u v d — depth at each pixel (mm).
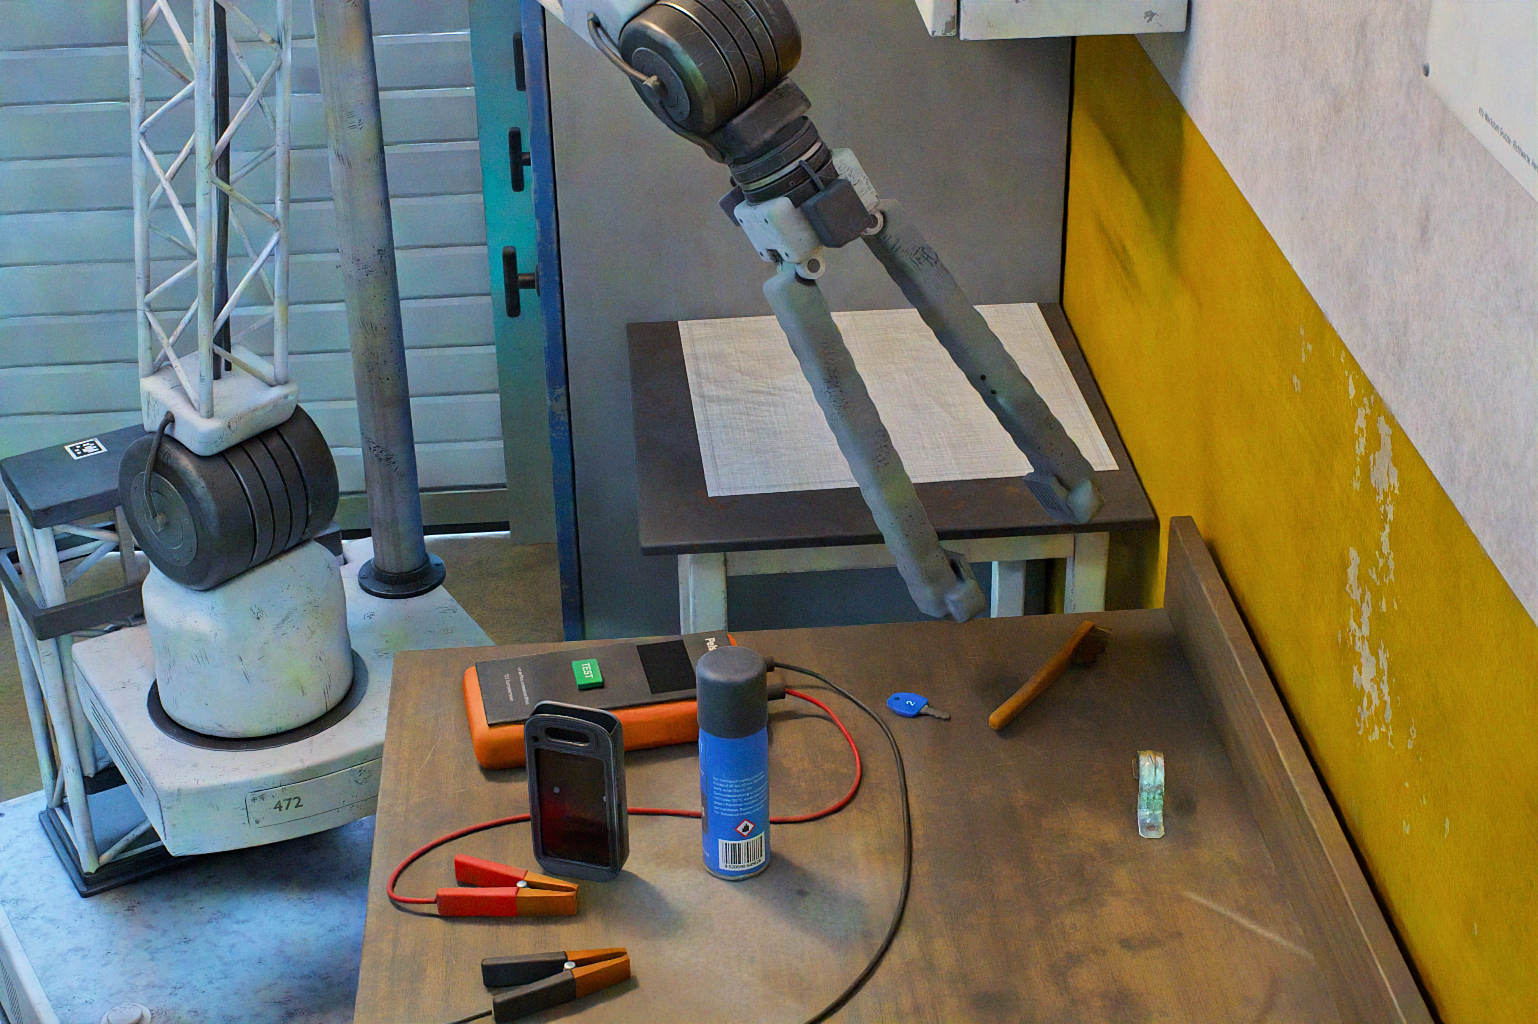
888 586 2427
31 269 3398
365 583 2410
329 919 2422
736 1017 1403
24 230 3364
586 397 2294
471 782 1613
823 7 2122
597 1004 1414
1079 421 2064
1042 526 1912
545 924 1480
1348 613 1432
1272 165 1545
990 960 1444
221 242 2010
